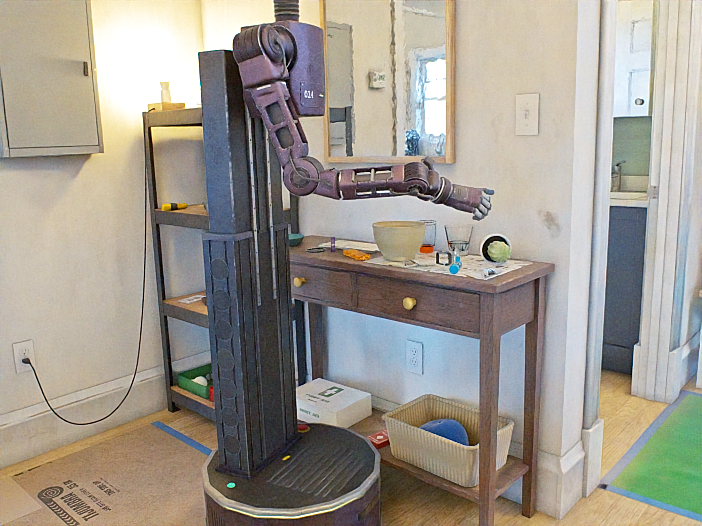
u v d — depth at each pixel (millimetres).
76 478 2212
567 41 1671
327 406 2158
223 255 1628
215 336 1693
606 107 1796
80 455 2379
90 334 2509
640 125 3179
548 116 1741
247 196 1654
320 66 1586
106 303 2547
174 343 2808
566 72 1686
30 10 2117
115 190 2523
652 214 2607
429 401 2097
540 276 1717
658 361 2684
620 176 3215
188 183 2773
